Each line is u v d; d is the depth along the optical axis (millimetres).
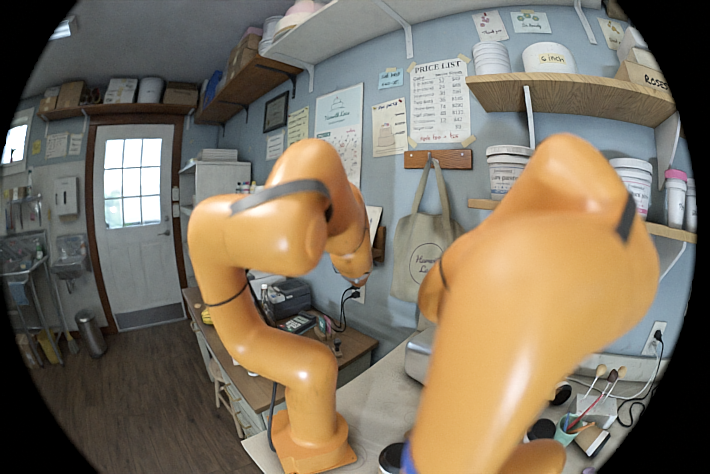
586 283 53
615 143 321
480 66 458
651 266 51
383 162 878
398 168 837
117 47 780
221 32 1102
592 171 96
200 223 227
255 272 1206
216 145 2228
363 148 936
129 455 450
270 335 313
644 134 231
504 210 190
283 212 203
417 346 539
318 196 233
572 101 340
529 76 332
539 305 58
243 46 1104
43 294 838
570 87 289
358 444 354
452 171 701
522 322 60
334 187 265
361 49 879
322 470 280
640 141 250
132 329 1664
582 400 259
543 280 60
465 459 58
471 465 55
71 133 1016
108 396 778
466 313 81
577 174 106
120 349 1318
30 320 611
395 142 828
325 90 1054
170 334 1800
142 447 566
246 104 1636
